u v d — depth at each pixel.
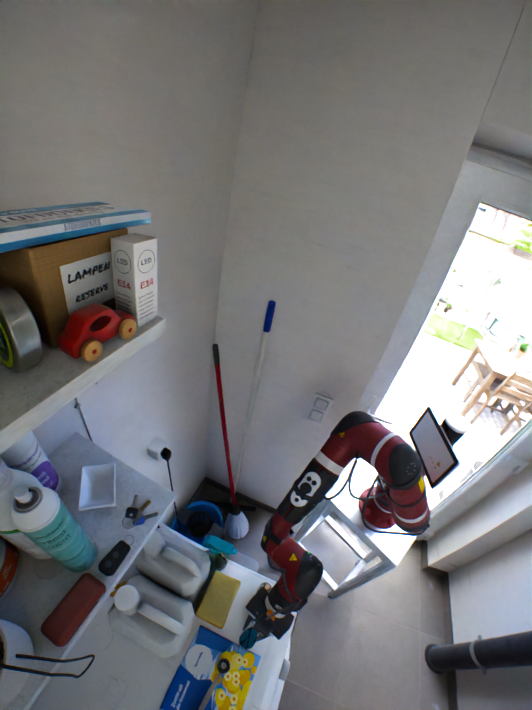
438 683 1.046
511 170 0.686
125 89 0.387
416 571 1.537
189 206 0.702
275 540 0.674
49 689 0.472
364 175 0.706
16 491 0.248
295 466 1.443
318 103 0.649
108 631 0.598
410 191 0.681
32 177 0.323
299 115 0.682
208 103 0.584
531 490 1.034
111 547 0.410
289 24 0.566
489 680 0.878
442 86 0.529
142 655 0.572
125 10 0.319
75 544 0.324
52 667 0.265
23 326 0.165
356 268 0.851
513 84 0.471
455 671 1.049
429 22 0.471
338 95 0.622
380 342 0.940
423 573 1.527
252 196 0.854
